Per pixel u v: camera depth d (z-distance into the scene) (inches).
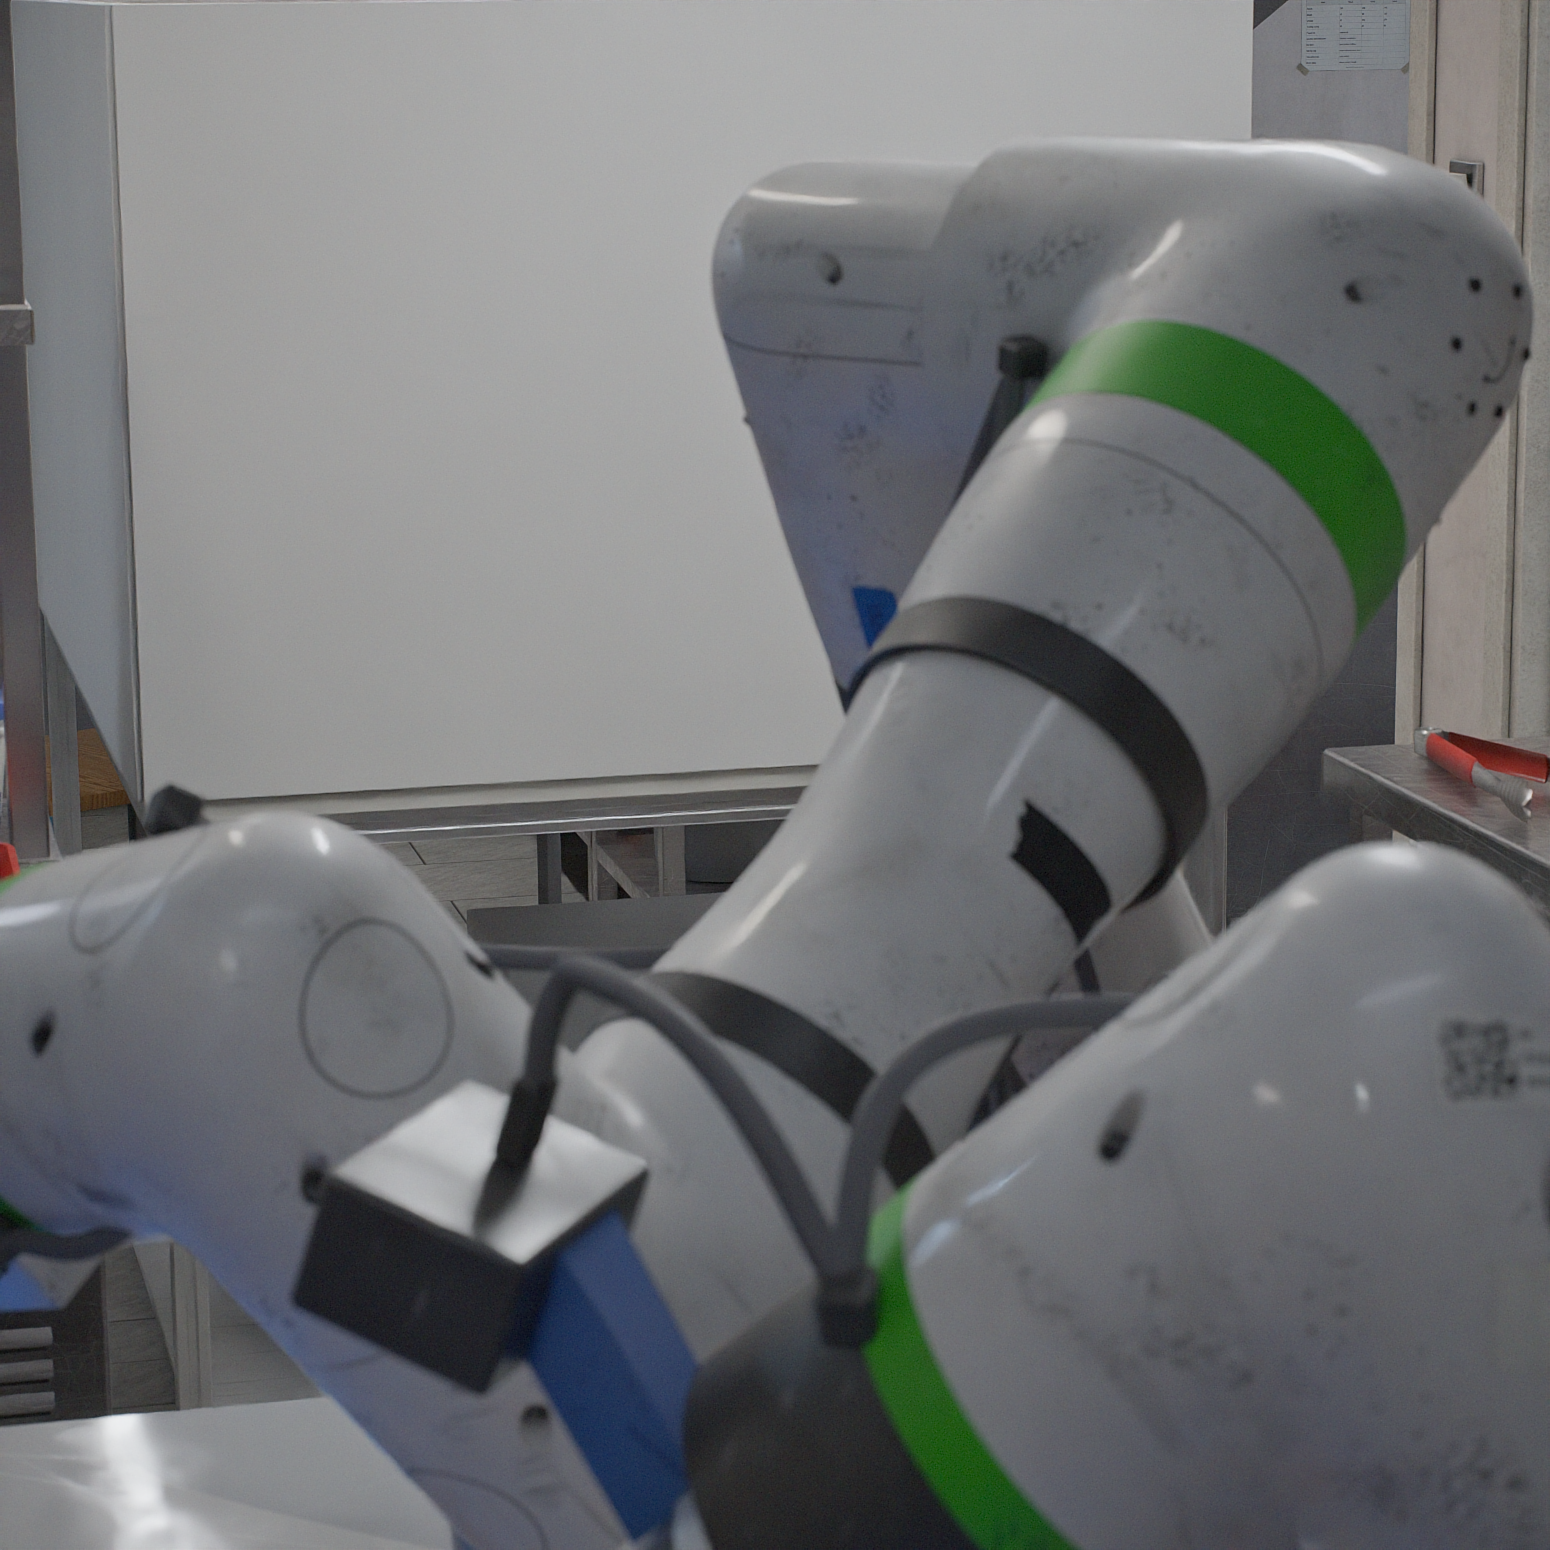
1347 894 28.51
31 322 118.96
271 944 37.46
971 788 43.73
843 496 53.93
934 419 51.42
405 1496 72.99
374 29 132.84
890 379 52.09
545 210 135.39
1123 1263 28.42
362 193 133.76
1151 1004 29.47
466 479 136.46
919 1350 29.38
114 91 131.40
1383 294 47.51
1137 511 45.30
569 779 139.62
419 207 134.32
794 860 43.50
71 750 187.57
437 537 136.59
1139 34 139.37
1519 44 179.79
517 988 168.93
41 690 121.34
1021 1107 30.03
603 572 138.26
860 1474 29.62
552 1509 39.76
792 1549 29.92
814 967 42.16
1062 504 45.51
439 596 137.00
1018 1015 31.14
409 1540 70.93
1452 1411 27.60
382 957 38.14
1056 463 46.00
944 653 44.81
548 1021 32.17
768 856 43.99
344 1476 73.99
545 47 134.35
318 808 137.59
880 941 42.54
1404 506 47.35
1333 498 46.33
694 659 139.66
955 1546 29.34
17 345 119.20
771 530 139.47
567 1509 39.74
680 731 140.03
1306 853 248.26
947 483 53.67
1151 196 49.41
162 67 131.37
